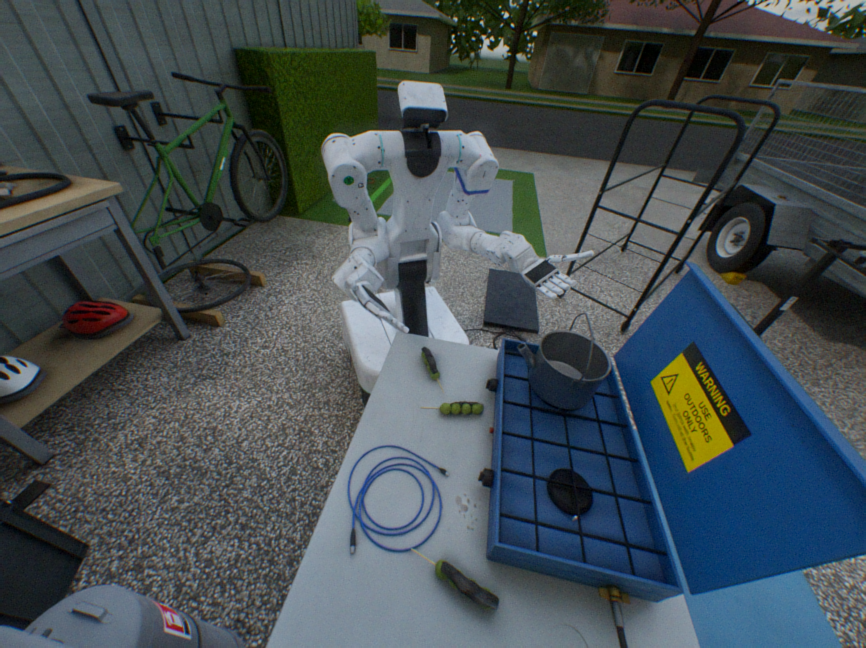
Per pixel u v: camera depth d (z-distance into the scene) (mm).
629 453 696
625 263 2943
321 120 3309
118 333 1623
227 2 2337
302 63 2833
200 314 1926
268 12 2737
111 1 1684
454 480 684
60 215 1194
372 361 1341
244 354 1810
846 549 344
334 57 3338
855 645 1058
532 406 738
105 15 1662
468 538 605
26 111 1447
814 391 1905
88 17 1594
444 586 549
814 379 1981
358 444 729
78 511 1188
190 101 2199
